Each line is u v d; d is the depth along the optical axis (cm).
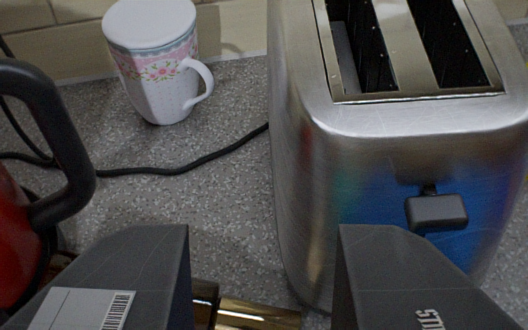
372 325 8.4
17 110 63.9
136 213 54.4
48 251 50.4
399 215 36.5
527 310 46.3
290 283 47.3
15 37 60.8
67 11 59.6
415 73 36.2
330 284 42.5
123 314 8.6
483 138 33.2
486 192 35.6
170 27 53.1
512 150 33.8
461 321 8.5
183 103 58.8
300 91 35.7
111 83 65.8
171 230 10.7
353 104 34.9
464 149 33.4
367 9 42.9
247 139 58.8
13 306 45.3
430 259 9.9
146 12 54.8
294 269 44.9
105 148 59.6
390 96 35.0
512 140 33.6
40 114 39.3
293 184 38.3
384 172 34.0
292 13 40.6
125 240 10.4
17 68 37.0
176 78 55.7
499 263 49.2
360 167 33.9
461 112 34.1
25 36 60.9
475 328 8.3
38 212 46.7
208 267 50.5
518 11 68.6
